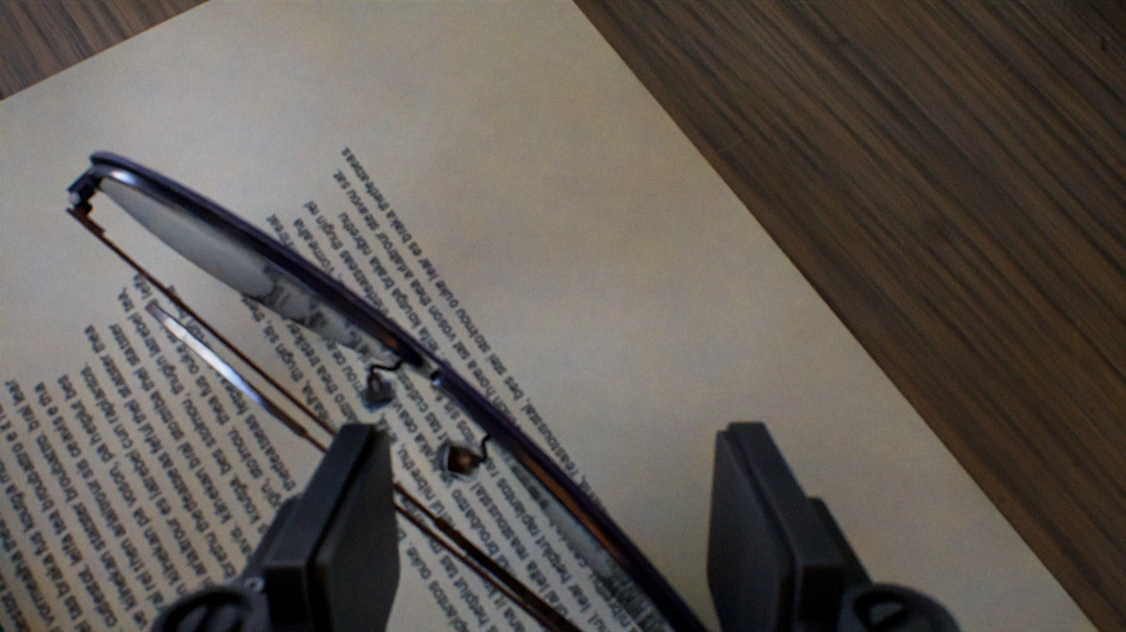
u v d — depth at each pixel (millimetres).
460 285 177
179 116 184
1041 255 192
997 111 204
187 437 162
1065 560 169
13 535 153
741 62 202
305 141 185
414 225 180
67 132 180
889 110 202
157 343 167
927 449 174
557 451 167
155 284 133
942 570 166
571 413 170
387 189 182
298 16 195
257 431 163
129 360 166
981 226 193
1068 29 215
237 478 160
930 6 213
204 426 163
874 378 178
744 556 108
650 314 178
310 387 167
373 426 124
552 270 180
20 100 182
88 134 181
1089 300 189
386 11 198
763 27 206
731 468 116
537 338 174
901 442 174
